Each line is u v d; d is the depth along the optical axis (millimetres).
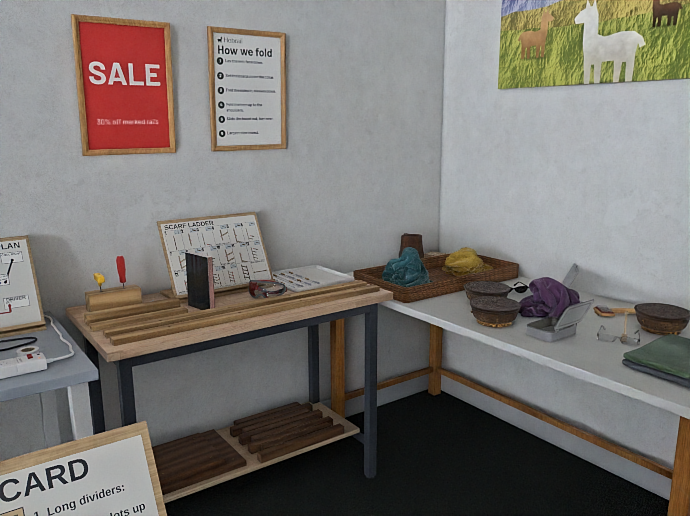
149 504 733
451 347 3500
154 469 749
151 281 2532
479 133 3128
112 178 2370
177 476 2331
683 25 2233
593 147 2623
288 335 2980
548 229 2863
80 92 2227
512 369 3152
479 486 2643
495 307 2390
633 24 2382
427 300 2609
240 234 2611
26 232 2226
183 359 2677
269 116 2703
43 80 2173
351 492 2607
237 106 2605
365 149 3057
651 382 1777
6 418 2295
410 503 2529
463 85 3174
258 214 2769
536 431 3055
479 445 2978
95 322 2133
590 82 2561
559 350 2031
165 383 2647
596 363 1920
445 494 2588
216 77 2525
